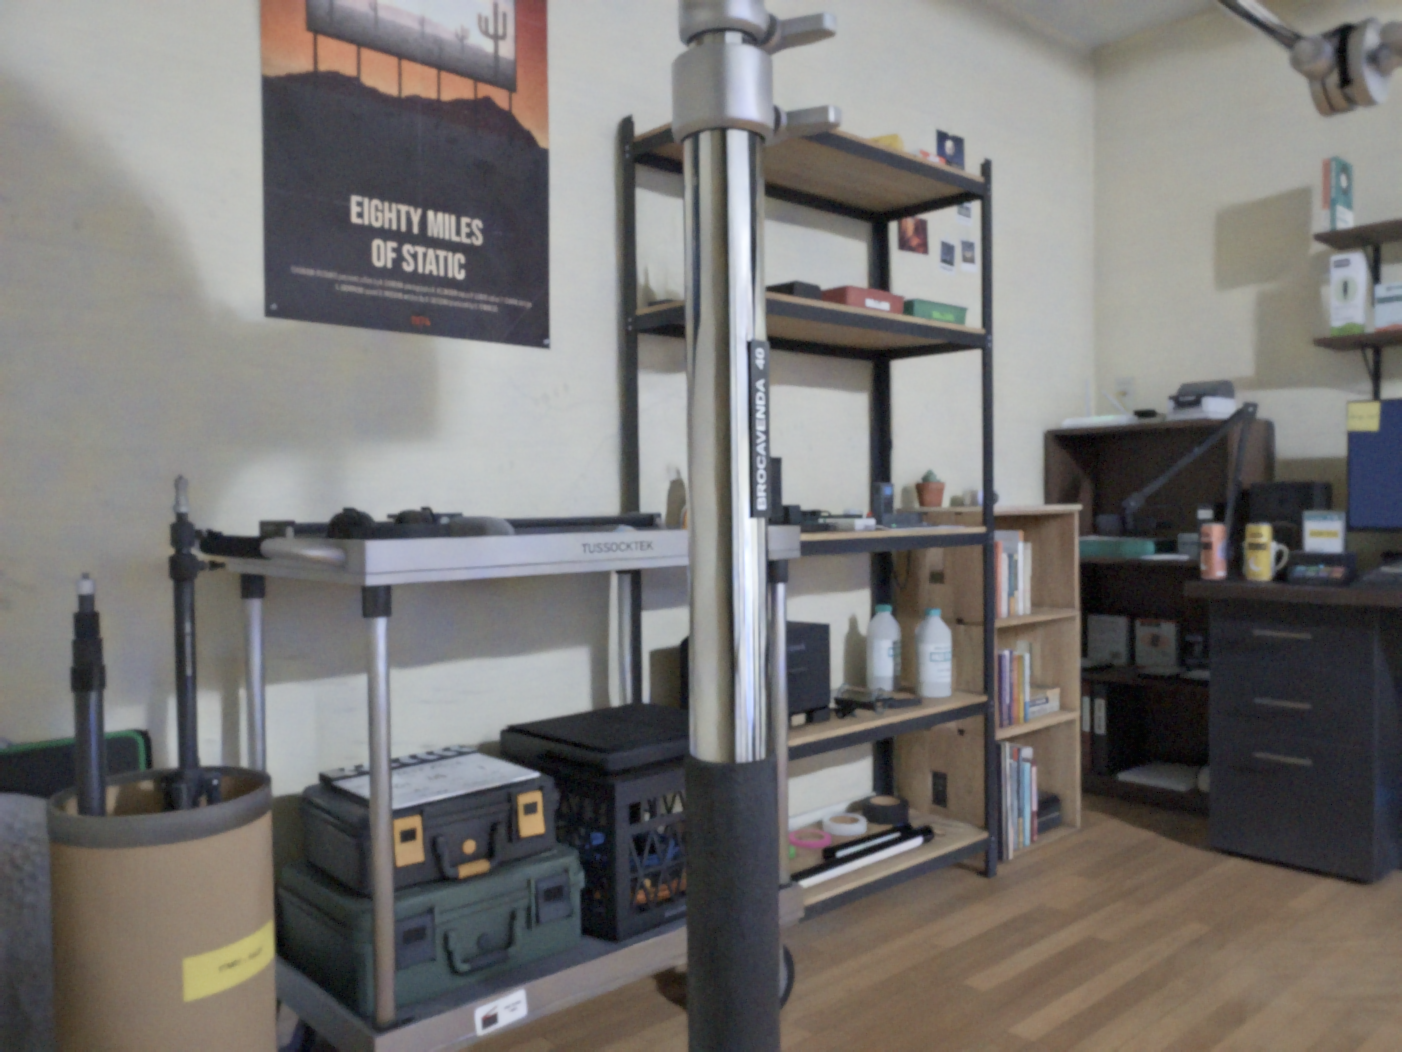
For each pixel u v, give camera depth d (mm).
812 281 2891
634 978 1780
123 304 1779
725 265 454
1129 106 3752
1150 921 2501
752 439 457
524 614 2301
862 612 3043
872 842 2661
